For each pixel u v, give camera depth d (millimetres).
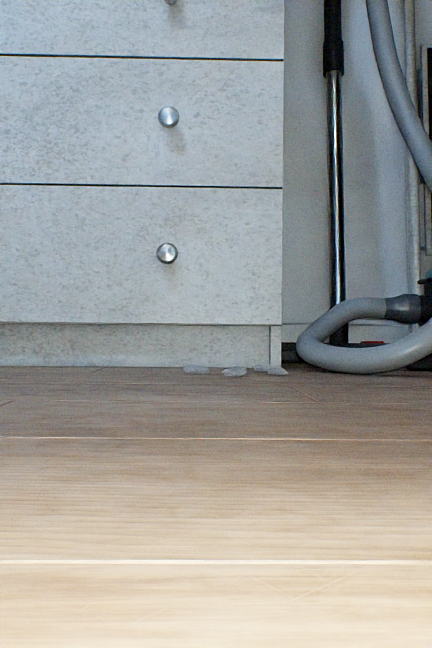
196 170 1084
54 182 1078
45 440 350
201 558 169
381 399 590
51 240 1076
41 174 1078
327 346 1009
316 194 1492
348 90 1498
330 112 1425
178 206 1082
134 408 502
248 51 1090
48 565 163
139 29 1086
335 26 1447
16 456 304
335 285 1370
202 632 127
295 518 206
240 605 140
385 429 403
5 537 185
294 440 358
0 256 1074
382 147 1498
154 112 1084
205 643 123
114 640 124
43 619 132
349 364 958
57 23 1083
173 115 1053
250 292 1082
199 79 1087
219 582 153
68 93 1081
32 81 1080
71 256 1076
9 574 157
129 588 149
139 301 1078
